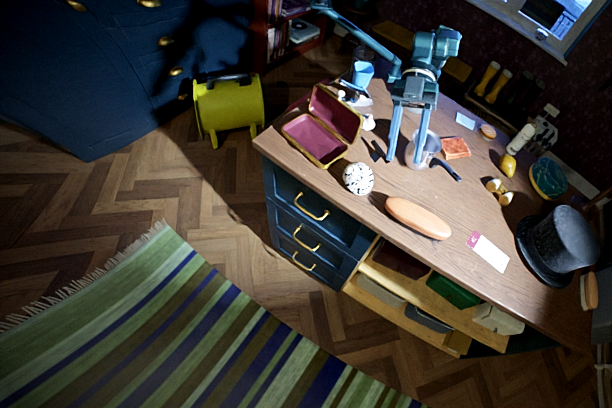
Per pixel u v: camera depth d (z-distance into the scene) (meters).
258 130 1.829
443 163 0.763
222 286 1.230
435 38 0.507
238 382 1.023
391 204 0.714
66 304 0.985
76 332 0.953
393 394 1.211
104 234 1.142
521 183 1.013
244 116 1.536
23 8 0.914
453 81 2.271
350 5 2.280
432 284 1.079
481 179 0.948
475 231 0.814
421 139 0.490
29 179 1.185
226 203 1.478
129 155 1.389
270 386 1.059
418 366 1.337
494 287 0.729
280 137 0.769
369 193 0.767
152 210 1.283
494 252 0.795
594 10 1.800
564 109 2.319
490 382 1.385
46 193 1.169
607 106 2.090
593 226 1.039
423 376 1.312
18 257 1.034
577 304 0.787
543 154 2.268
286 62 2.320
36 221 1.105
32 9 0.923
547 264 0.787
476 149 1.030
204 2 1.316
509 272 0.773
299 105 0.861
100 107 1.171
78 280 1.031
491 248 0.799
